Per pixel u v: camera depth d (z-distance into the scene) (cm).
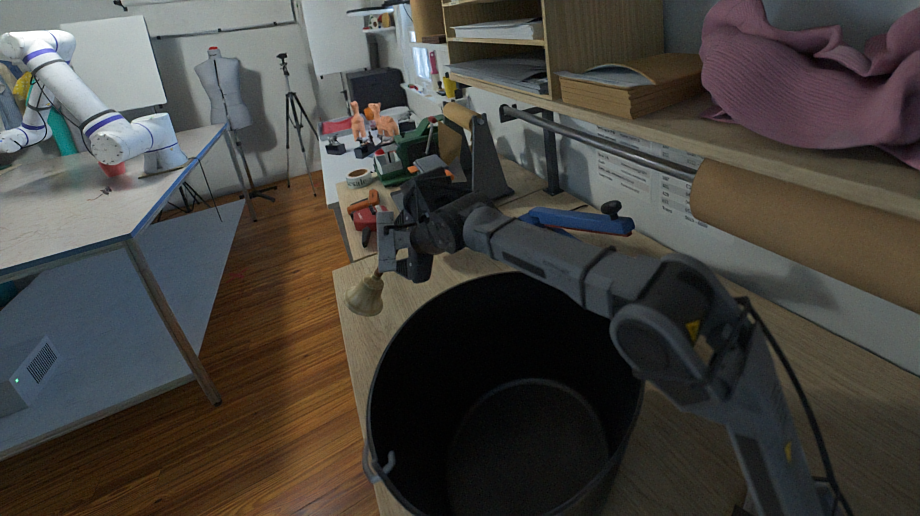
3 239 92.5
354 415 119.1
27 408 91.4
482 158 114.8
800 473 21.1
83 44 193.3
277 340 152.8
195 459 98.8
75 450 95.9
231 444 105.1
